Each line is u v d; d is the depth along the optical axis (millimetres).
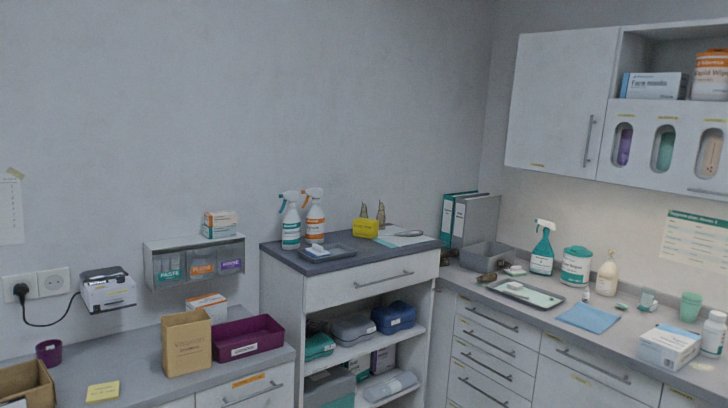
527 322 1857
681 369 1507
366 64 2063
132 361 1458
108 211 1533
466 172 2637
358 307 2307
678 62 1890
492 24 2532
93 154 1475
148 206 1608
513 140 2141
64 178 1439
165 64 1554
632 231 2092
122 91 1491
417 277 2015
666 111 1659
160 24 1522
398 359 2341
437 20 2276
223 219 1701
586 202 2240
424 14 2217
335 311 2219
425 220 2501
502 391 2011
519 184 2511
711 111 1558
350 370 2151
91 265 1533
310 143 1963
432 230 2552
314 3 1850
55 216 1443
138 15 1478
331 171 2057
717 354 1580
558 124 1969
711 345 1580
